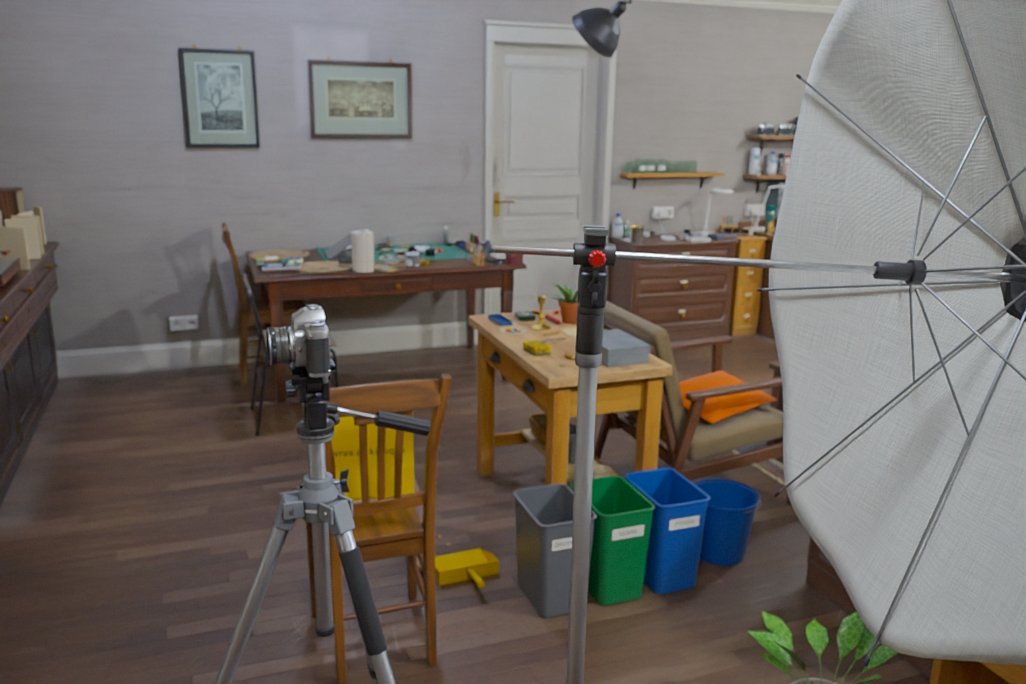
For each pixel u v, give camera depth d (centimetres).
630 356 314.7
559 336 353.0
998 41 78.1
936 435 89.7
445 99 566.9
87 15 483.3
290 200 548.2
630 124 618.9
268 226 547.5
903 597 83.6
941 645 74.8
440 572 305.8
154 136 511.0
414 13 546.0
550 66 598.0
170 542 333.3
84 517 351.8
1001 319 87.5
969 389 87.6
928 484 87.9
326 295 482.9
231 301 551.2
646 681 258.0
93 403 483.0
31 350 444.6
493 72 572.7
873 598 88.1
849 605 292.8
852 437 102.5
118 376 530.7
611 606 296.4
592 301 80.7
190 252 534.8
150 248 526.0
